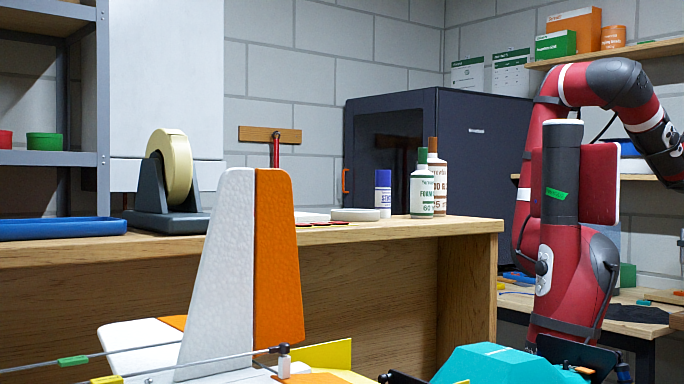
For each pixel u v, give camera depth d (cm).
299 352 57.8
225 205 42.9
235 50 248.0
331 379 42.5
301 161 268.9
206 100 210.8
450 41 317.5
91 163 172.5
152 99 199.4
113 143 192.4
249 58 251.9
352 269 92.8
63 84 209.2
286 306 46.3
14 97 200.8
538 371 61.3
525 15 281.7
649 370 174.4
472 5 305.9
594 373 70.2
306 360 58.3
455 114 240.3
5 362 65.0
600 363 69.7
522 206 149.6
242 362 44.1
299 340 47.1
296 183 267.6
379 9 293.3
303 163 269.5
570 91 144.4
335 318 91.2
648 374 174.2
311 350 58.6
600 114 253.5
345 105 282.7
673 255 231.6
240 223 43.7
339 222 79.8
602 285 125.5
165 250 62.5
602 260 127.2
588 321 124.7
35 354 66.7
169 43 202.3
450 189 240.0
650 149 148.4
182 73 205.3
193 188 71.2
